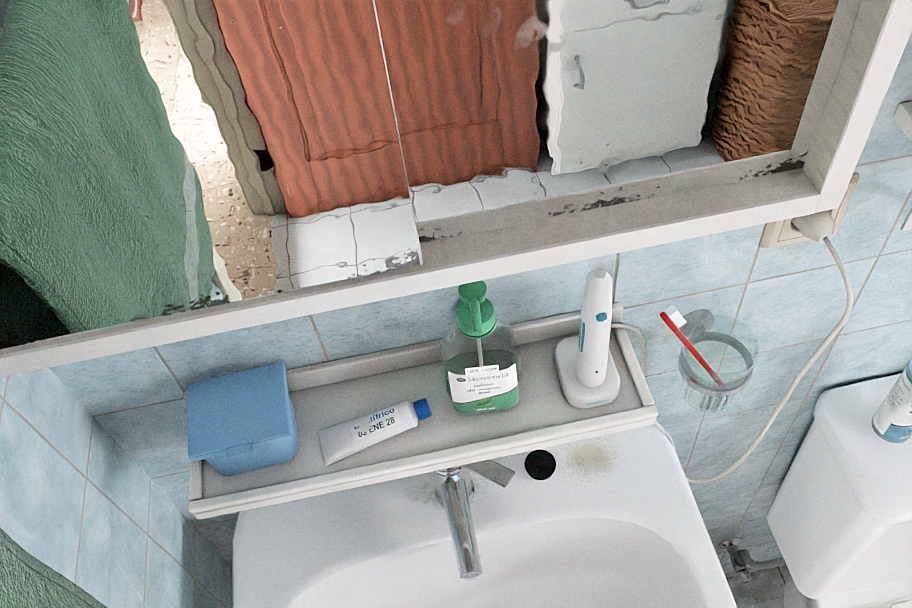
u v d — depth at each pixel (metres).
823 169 0.491
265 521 0.961
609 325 0.692
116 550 0.792
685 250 0.769
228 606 1.108
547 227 0.504
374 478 0.752
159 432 0.848
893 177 0.740
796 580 1.240
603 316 0.669
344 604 0.972
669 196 0.512
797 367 1.001
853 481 0.976
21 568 0.472
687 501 0.929
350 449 0.761
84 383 0.758
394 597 1.000
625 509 0.930
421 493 0.966
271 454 0.743
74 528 0.716
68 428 0.744
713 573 0.875
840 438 1.000
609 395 0.761
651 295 0.817
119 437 0.842
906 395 0.917
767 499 1.362
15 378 0.667
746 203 0.502
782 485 1.227
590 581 1.008
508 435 0.757
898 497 0.945
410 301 0.752
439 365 0.821
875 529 0.986
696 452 1.149
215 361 0.769
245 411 0.731
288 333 0.756
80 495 0.740
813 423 1.075
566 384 0.769
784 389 1.043
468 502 0.888
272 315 0.494
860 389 1.039
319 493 0.754
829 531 1.086
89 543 0.738
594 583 1.006
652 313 0.844
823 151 0.487
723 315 0.873
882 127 0.683
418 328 0.788
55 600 0.499
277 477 0.759
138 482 0.884
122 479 0.842
